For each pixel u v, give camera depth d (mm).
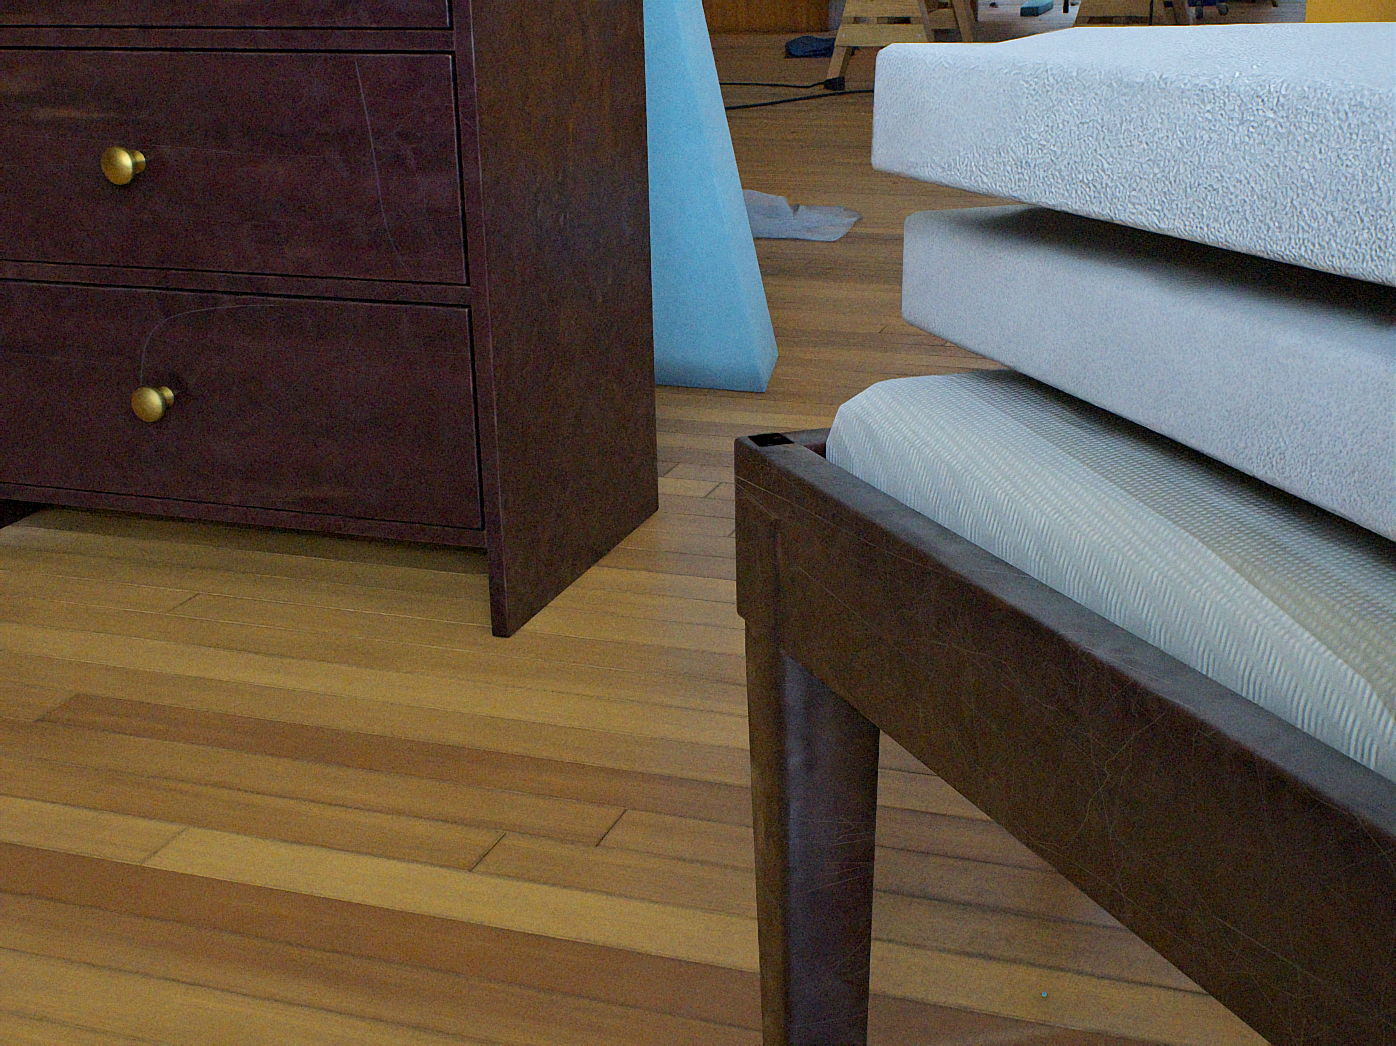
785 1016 718
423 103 1531
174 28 1595
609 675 1586
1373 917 393
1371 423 429
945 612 546
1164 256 529
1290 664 442
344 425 1656
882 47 6726
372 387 1633
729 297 2347
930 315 624
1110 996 1114
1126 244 547
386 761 1438
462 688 1567
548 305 1684
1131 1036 1075
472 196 1543
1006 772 527
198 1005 1126
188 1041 1091
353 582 1816
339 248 1601
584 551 1817
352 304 1614
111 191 1660
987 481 563
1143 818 467
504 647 1650
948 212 629
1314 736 435
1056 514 531
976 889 1235
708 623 1694
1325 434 444
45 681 1601
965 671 540
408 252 1579
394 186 1564
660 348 2456
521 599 1686
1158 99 470
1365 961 398
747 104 5791
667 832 1319
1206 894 447
